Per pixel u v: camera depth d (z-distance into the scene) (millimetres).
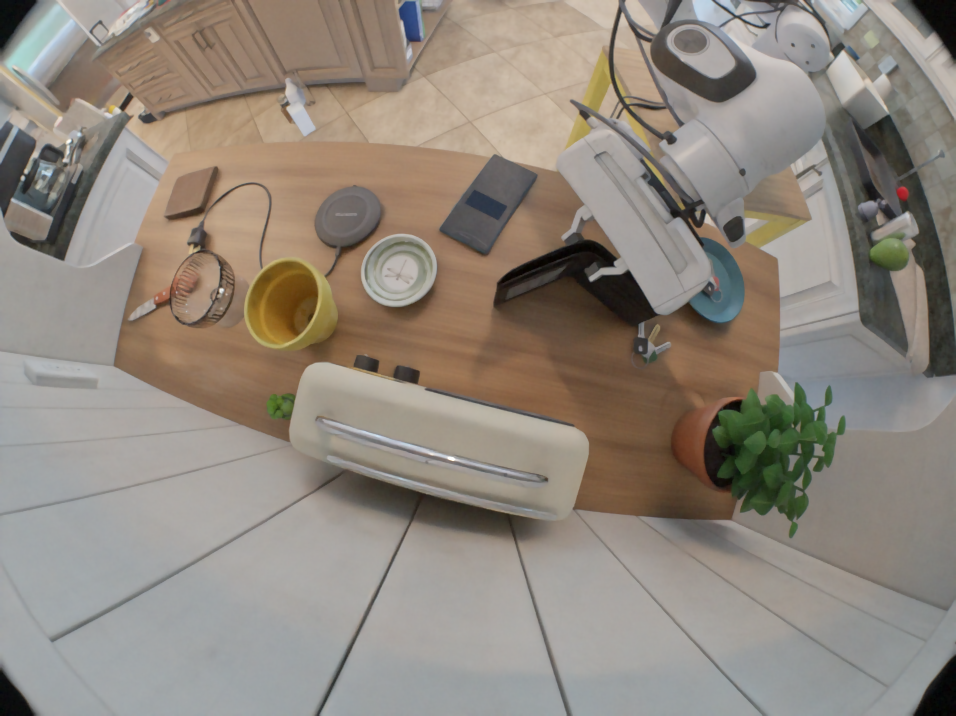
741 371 429
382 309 432
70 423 161
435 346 428
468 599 172
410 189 449
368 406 268
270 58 1116
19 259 166
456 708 85
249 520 186
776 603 153
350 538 214
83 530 81
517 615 161
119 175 545
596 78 654
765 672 84
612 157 286
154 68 920
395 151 455
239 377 422
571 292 436
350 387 271
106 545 86
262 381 422
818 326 587
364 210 433
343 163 453
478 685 101
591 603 181
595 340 431
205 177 436
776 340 435
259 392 421
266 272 342
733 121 189
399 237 419
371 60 1200
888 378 613
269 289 364
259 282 343
